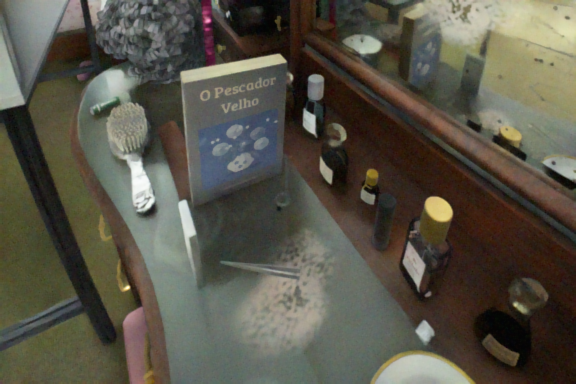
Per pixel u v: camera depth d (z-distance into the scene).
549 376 0.224
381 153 0.472
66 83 1.788
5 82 0.437
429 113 0.359
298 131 0.518
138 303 0.561
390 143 0.451
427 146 0.392
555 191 0.253
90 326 0.725
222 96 0.337
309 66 0.626
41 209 0.526
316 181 0.421
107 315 0.693
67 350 0.667
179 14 0.580
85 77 1.816
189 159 0.337
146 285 0.282
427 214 0.265
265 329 0.252
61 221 0.554
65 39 1.678
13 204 1.024
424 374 0.221
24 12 0.514
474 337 0.255
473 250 0.335
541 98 0.254
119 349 0.689
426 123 0.354
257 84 0.358
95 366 0.648
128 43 0.515
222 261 0.301
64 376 0.617
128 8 0.519
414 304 0.282
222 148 0.357
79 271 0.601
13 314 0.715
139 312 0.468
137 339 0.430
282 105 0.389
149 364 0.267
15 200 1.040
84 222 1.000
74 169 1.208
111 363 0.659
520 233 0.299
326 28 0.525
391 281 0.302
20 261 0.848
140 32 0.519
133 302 0.795
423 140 0.400
